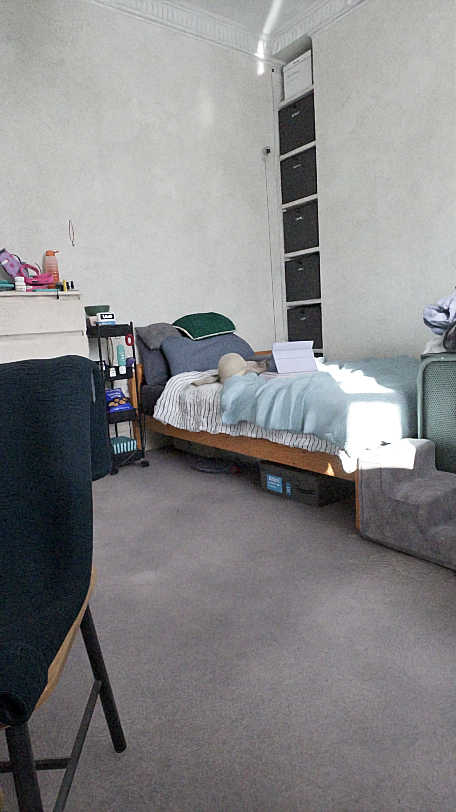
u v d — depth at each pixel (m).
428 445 2.031
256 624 1.494
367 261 3.737
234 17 3.703
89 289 3.424
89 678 1.307
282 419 2.359
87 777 1.015
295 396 2.349
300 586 1.691
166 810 0.934
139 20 3.480
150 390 3.472
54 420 0.888
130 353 3.539
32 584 0.808
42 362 0.943
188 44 3.722
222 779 0.990
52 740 1.113
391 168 3.480
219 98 3.922
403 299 3.550
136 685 1.269
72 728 1.144
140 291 3.653
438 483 1.917
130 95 3.485
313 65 3.867
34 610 0.738
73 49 3.231
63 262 3.304
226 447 2.789
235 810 0.925
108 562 1.962
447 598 1.564
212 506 2.500
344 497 2.486
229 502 2.541
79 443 0.887
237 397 2.652
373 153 3.572
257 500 2.543
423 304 3.437
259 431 2.517
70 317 2.931
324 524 2.190
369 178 3.625
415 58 3.239
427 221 3.331
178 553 2.001
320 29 3.765
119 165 3.479
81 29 3.250
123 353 3.079
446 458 2.077
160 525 2.300
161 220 3.708
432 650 1.328
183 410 3.088
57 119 3.207
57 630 0.691
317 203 4.058
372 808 0.912
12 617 0.731
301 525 2.196
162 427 3.321
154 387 3.457
